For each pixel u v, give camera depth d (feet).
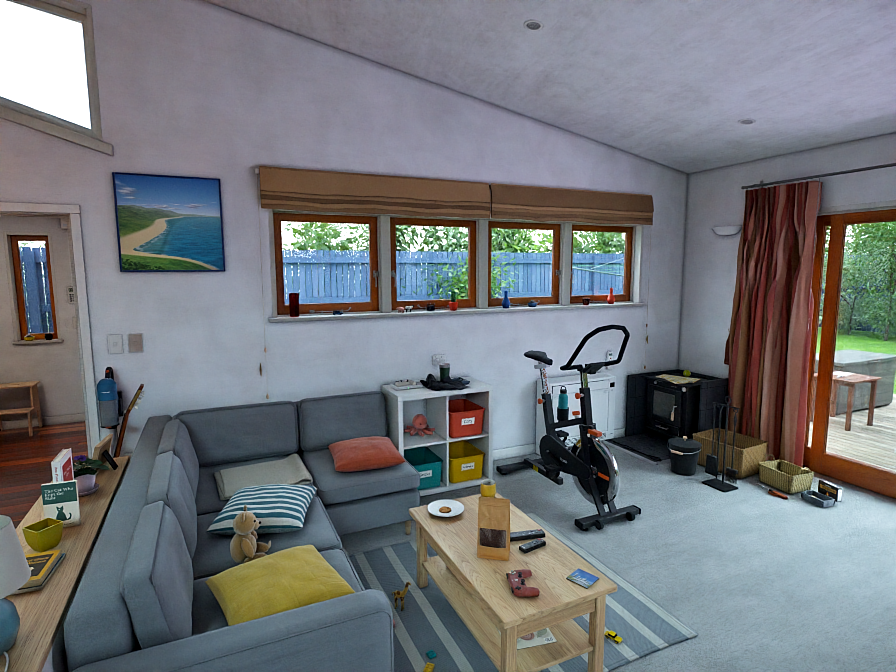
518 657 6.594
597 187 15.187
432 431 12.622
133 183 10.356
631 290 16.536
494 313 14.212
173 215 10.710
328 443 11.501
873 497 12.233
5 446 16.050
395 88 12.385
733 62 9.805
